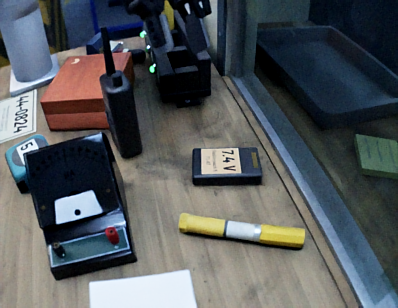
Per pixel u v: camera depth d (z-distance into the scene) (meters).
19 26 0.536
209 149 0.458
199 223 0.369
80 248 0.345
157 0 0.308
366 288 0.308
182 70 0.541
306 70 0.643
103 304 0.253
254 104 0.546
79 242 0.350
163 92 0.553
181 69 0.544
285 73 0.580
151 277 0.274
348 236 0.359
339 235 0.361
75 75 0.533
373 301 0.296
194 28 0.369
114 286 0.266
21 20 0.531
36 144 0.441
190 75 0.544
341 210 0.387
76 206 0.348
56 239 0.349
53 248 0.320
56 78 0.530
